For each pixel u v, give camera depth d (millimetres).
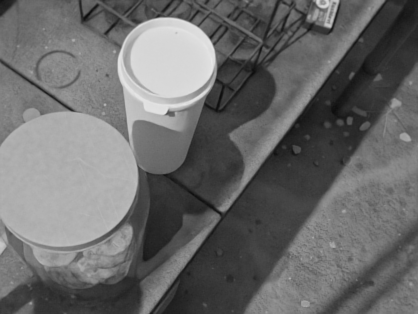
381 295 1429
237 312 1398
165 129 464
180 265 544
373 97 1635
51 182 350
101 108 600
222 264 1440
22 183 349
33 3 644
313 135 1583
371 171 1551
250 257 1450
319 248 1466
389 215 1507
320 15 638
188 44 440
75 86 608
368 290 1432
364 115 1610
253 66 610
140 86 425
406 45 1704
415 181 1546
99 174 353
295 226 1485
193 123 480
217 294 1412
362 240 1479
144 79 427
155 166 552
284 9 656
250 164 584
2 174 350
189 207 564
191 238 553
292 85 620
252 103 610
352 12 659
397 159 1567
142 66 431
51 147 358
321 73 627
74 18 640
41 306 524
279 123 603
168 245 550
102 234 339
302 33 645
